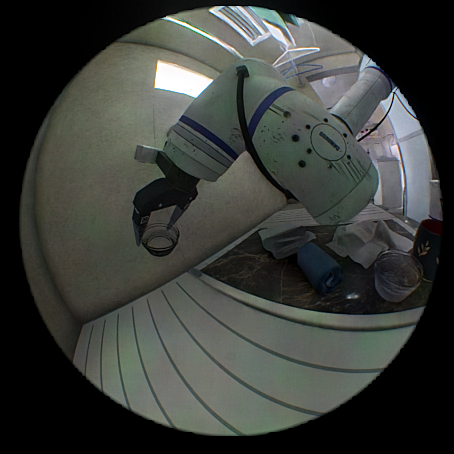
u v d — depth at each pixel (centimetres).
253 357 7.0
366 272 9.5
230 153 11.9
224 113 8.2
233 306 16.1
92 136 11.1
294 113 5.5
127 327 10.4
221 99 7.3
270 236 22.7
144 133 23.9
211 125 8.8
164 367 5.3
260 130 7.8
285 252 26.9
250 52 29.5
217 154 11.1
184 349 8.7
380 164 67.3
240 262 29.8
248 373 5.1
